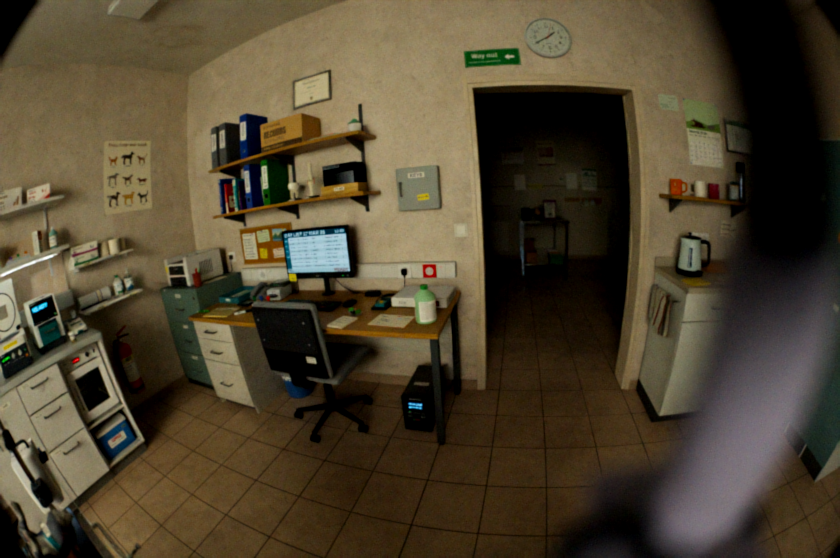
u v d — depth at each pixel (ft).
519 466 5.074
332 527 3.991
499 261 20.908
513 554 3.383
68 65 2.800
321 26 5.959
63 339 3.446
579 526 0.234
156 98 6.171
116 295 5.735
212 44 5.882
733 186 4.442
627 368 6.562
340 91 6.375
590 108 16.363
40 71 1.968
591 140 17.984
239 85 6.848
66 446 2.787
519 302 13.230
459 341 7.370
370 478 5.062
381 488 4.833
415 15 5.492
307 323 5.040
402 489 4.804
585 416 6.079
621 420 5.705
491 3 5.062
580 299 12.939
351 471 5.224
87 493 2.973
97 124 4.477
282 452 5.631
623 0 4.248
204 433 5.927
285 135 6.081
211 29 5.138
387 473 5.185
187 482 4.404
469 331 7.245
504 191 20.348
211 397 7.391
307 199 6.323
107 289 5.365
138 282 6.570
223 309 6.712
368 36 5.850
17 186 2.477
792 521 1.622
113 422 4.283
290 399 7.493
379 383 8.169
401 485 4.894
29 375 2.283
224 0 4.180
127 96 5.149
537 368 8.220
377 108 6.324
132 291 5.964
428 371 6.947
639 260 5.898
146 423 5.883
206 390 7.709
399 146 6.466
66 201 4.076
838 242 2.217
